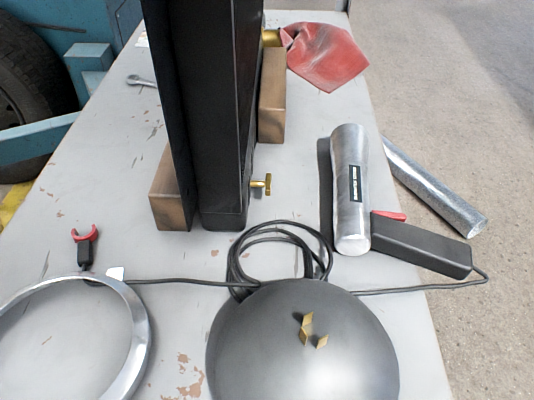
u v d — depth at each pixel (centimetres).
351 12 271.0
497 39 241.6
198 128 39.3
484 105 188.5
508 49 231.8
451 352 103.7
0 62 111.5
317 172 61.4
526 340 106.1
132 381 37.6
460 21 261.5
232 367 34.5
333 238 52.0
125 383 37.2
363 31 248.5
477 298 115.0
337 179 54.4
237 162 42.3
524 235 131.8
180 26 32.2
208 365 40.3
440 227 134.3
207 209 47.9
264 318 35.4
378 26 254.2
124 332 42.8
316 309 35.1
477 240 130.3
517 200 143.5
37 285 44.2
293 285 38.2
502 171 154.8
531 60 221.6
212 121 38.7
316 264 49.1
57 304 45.1
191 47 33.4
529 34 246.0
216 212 48.2
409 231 48.7
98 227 53.3
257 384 32.3
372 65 216.5
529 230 133.4
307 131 69.0
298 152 64.9
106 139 67.1
